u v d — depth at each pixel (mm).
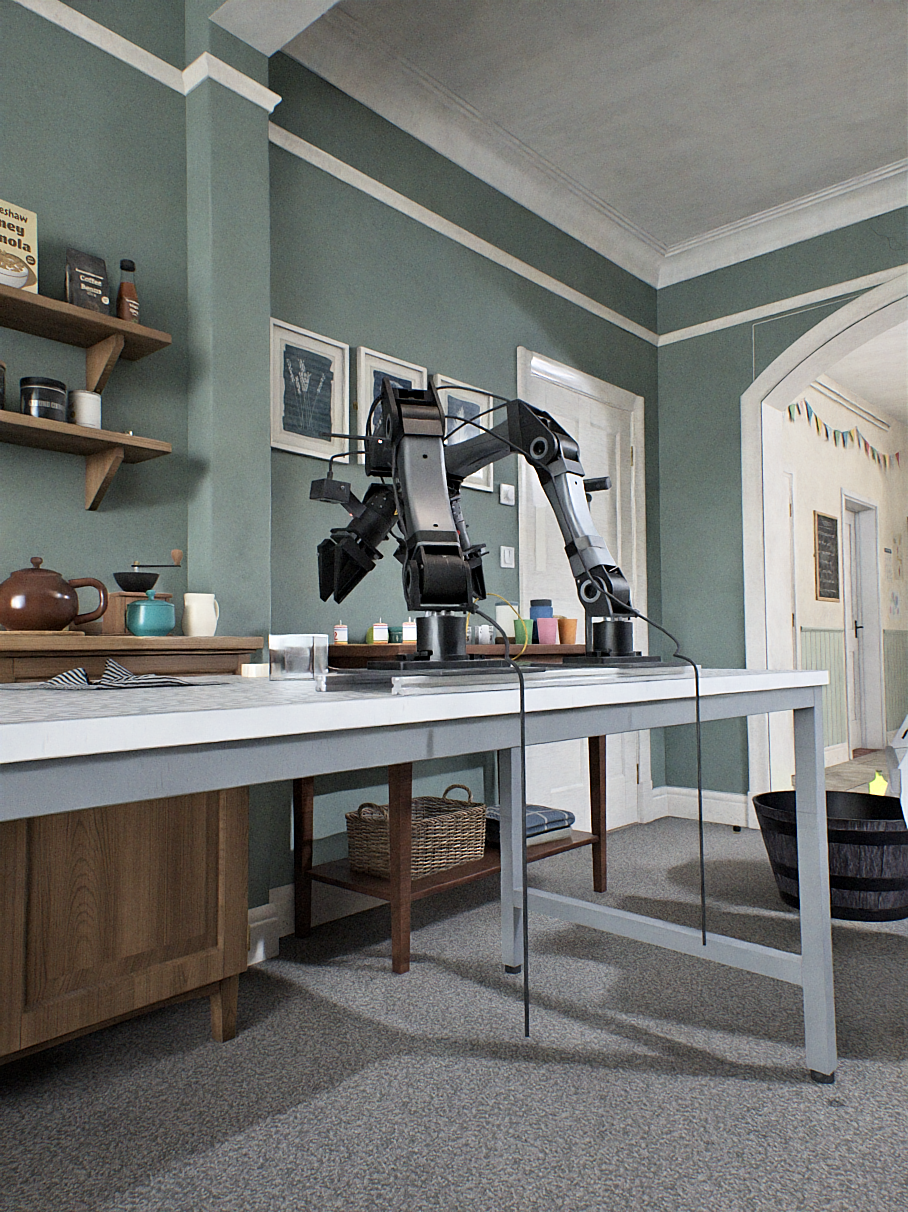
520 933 2291
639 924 2008
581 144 3465
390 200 3061
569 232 3909
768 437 4178
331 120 2881
